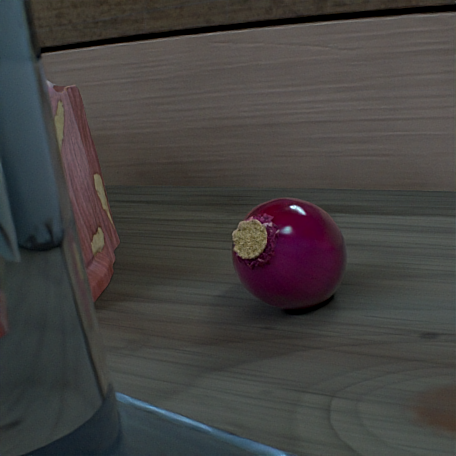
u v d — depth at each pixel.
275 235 0.158
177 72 0.316
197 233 0.226
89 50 0.336
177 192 0.267
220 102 0.309
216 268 0.200
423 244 0.192
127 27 0.322
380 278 0.178
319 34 0.279
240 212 0.237
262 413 0.135
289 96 0.293
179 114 0.321
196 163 0.324
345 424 0.128
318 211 0.165
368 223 0.211
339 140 0.288
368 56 0.273
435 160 0.271
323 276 0.162
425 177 0.275
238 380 0.147
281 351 0.155
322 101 0.287
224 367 0.152
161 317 0.178
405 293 0.169
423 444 0.119
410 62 0.265
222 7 0.296
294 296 0.162
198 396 0.144
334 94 0.284
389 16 0.266
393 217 0.212
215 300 0.182
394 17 0.264
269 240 0.157
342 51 0.277
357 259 0.190
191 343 0.164
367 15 0.277
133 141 0.338
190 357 0.158
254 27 0.296
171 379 0.151
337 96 0.283
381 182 0.284
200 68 0.310
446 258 0.182
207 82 0.310
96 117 0.345
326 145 0.291
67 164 0.198
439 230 0.198
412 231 0.201
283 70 0.291
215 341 0.163
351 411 0.131
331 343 0.154
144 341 0.168
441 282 0.171
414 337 0.151
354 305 0.168
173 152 0.328
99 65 0.335
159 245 0.222
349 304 0.169
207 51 0.306
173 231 0.231
